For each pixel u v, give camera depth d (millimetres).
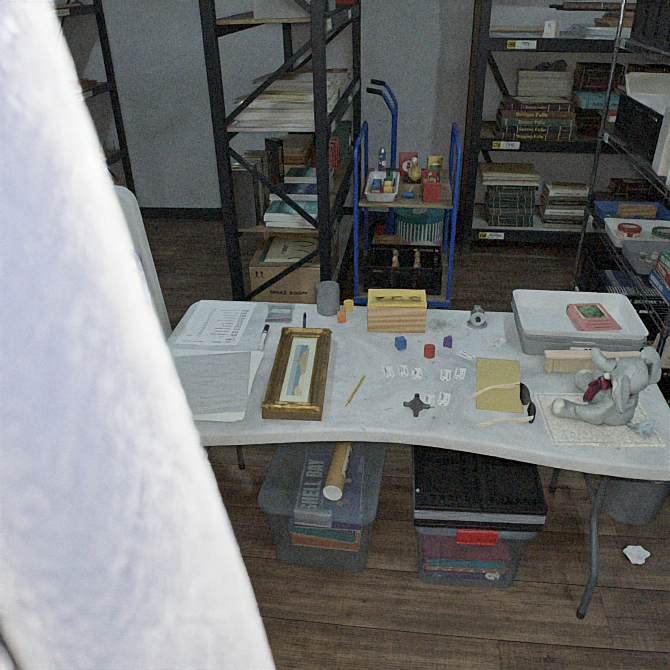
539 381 1739
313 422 1607
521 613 1907
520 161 4534
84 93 4146
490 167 4218
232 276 3267
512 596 1962
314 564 2096
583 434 1528
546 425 1564
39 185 101
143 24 4375
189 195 5033
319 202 2987
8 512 111
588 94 3828
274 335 1998
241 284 3304
